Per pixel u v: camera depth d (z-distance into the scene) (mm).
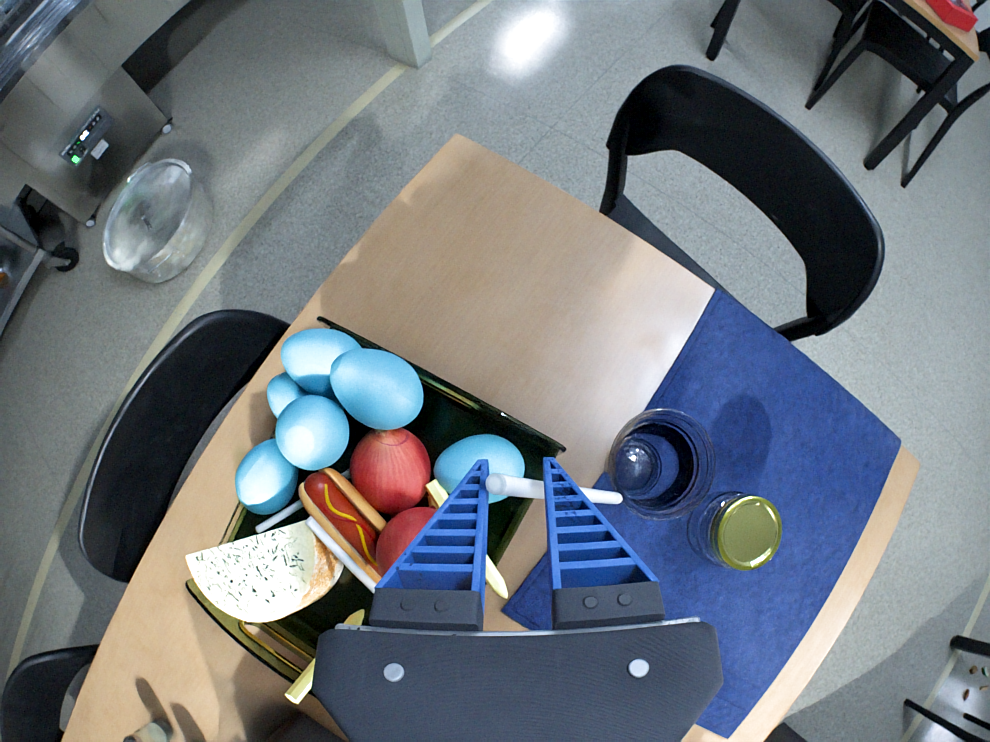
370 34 1617
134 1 1003
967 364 1228
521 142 1455
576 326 555
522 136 1460
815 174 560
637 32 1566
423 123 1490
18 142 945
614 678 109
